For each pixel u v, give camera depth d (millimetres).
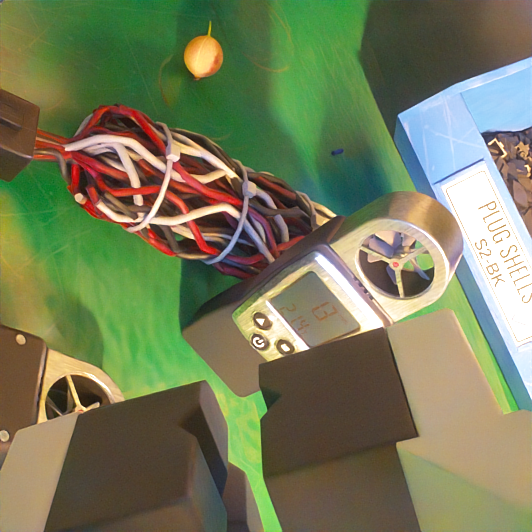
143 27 483
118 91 452
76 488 60
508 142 665
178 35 500
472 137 531
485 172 528
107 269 404
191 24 511
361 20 638
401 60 653
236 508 71
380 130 598
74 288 389
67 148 387
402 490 56
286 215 426
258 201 454
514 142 678
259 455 420
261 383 65
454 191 534
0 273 368
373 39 638
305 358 67
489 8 794
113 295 401
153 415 66
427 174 540
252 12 555
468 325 576
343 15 624
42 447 66
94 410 69
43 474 63
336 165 550
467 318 578
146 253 423
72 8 454
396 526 57
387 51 645
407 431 55
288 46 566
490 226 527
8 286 368
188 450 60
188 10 514
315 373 64
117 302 401
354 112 586
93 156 393
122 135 391
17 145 371
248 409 427
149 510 56
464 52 727
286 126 532
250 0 558
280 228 424
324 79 578
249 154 500
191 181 396
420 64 671
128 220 391
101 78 448
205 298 436
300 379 64
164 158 404
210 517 59
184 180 396
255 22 553
